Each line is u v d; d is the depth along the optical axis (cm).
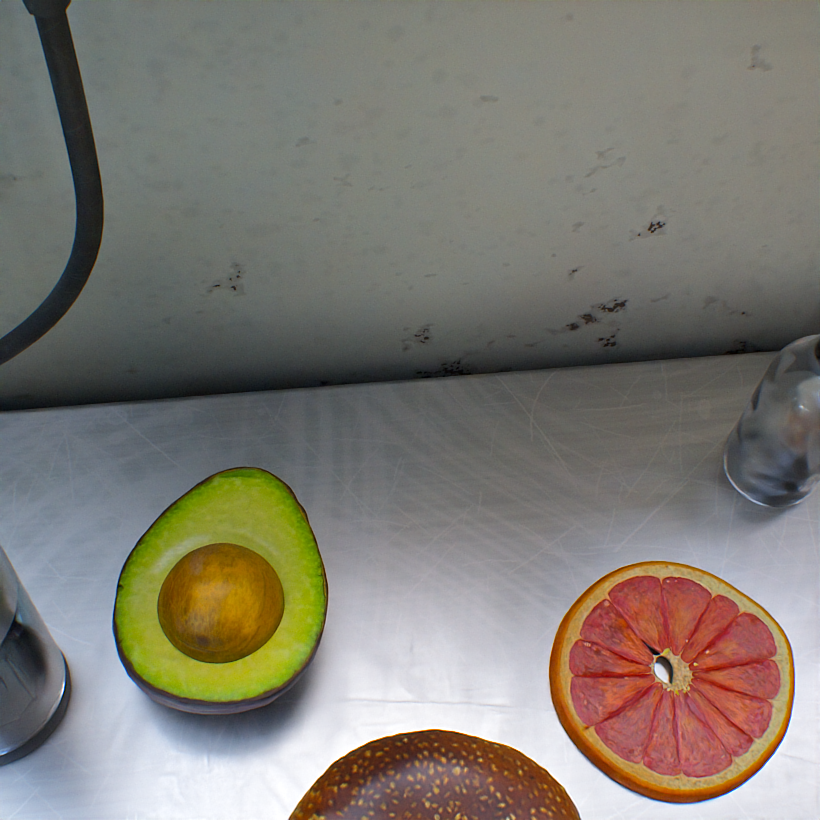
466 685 41.4
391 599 42.9
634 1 34.3
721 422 47.9
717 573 44.3
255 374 48.7
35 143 36.0
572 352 50.5
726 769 39.9
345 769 37.3
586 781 39.9
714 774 39.7
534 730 40.7
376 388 47.7
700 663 41.9
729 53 36.6
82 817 38.2
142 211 39.2
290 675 37.7
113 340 45.3
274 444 46.1
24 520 43.7
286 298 44.5
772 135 40.2
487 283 45.4
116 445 45.6
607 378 48.7
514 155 39.3
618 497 45.8
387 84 35.8
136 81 34.4
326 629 42.2
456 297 45.9
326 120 36.8
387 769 36.9
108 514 44.0
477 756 37.3
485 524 44.8
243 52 34.0
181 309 44.2
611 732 40.4
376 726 40.4
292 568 39.7
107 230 39.8
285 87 35.4
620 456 46.8
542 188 41.0
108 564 43.0
